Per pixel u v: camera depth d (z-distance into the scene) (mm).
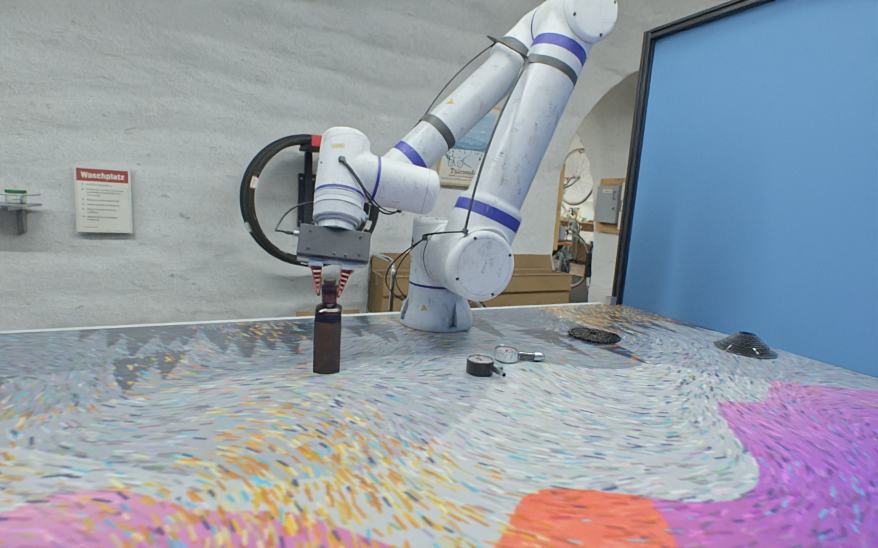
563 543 457
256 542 433
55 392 708
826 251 1117
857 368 1064
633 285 1634
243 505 482
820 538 489
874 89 1034
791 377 998
